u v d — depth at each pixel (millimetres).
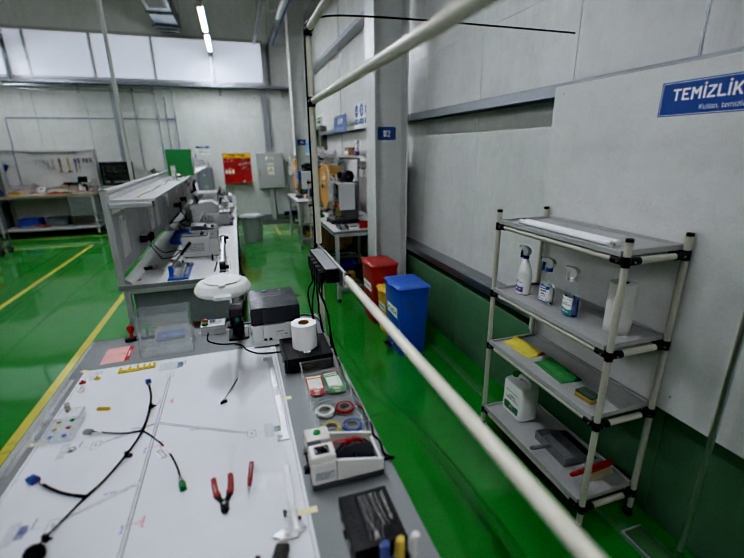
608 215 2022
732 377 1483
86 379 1589
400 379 3287
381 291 3967
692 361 1707
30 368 3519
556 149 2302
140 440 1251
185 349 1820
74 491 1066
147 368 1659
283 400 1442
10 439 2651
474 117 3357
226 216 5123
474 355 3522
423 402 2987
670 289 1764
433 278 4138
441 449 2520
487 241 3366
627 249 1549
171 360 1725
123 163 9204
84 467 1147
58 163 9146
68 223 9210
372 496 961
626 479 2061
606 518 2042
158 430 1295
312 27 1630
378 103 4227
